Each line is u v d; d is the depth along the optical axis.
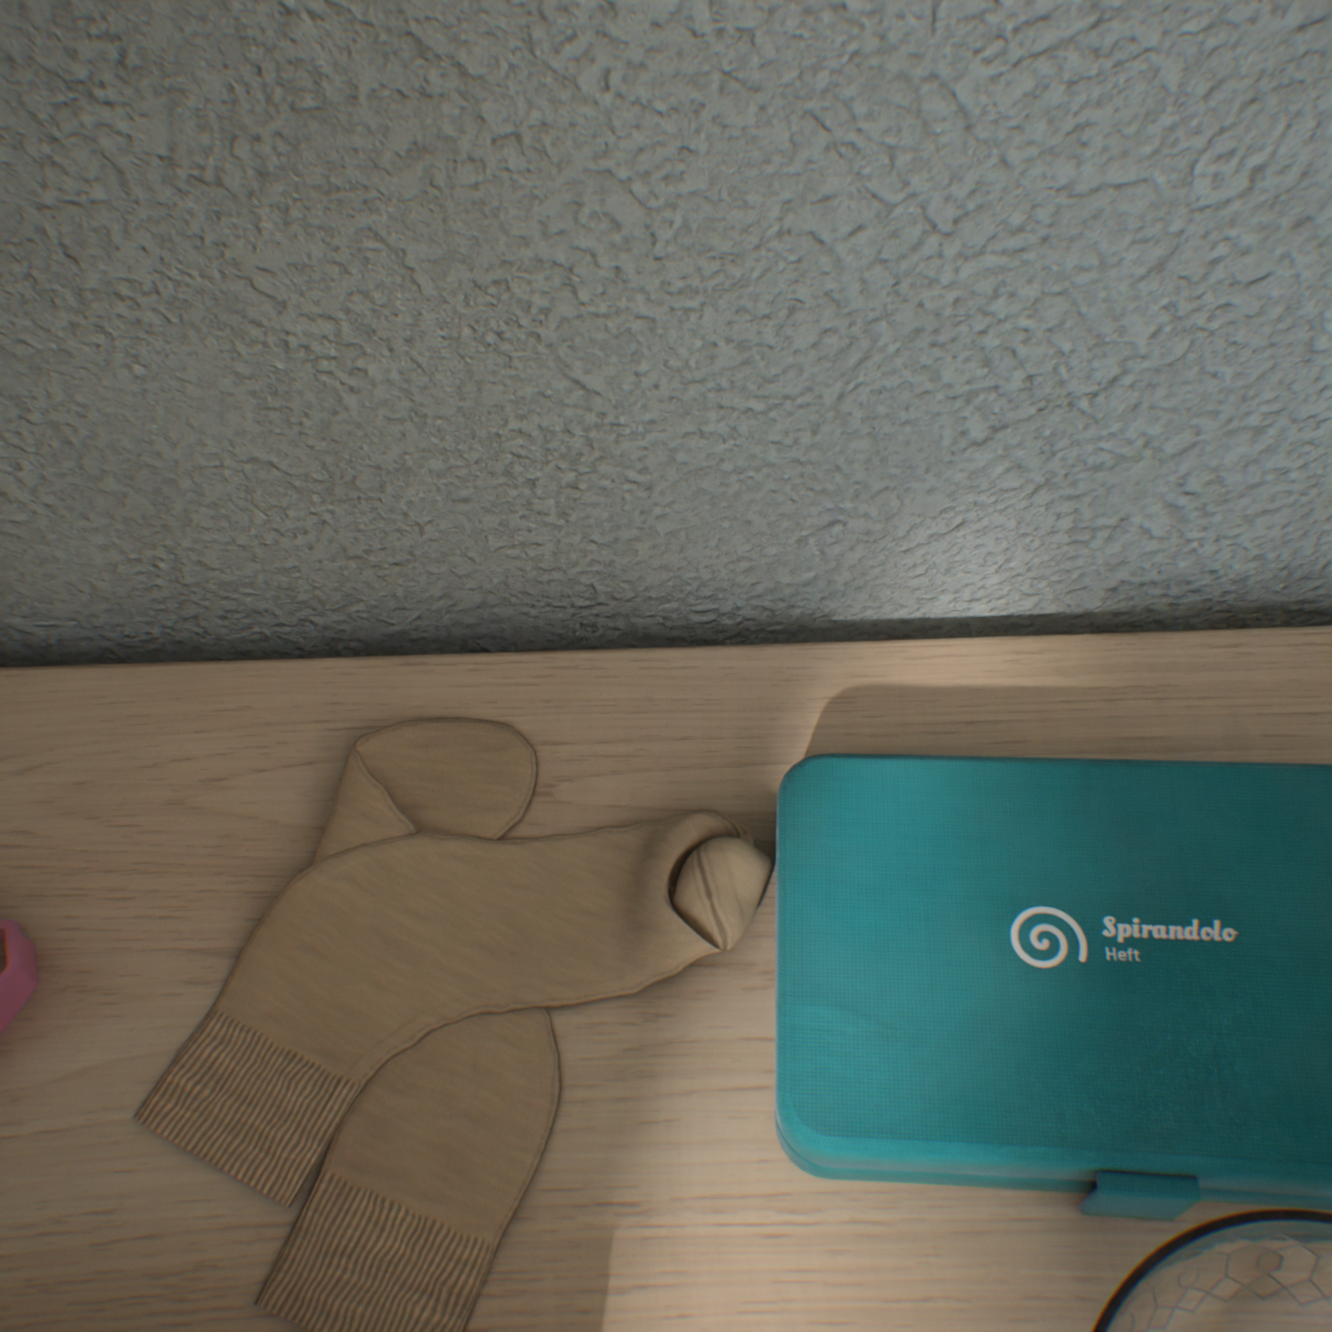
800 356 0.431
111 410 0.451
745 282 0.406
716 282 0.405
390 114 0.358
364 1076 0.458
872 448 0.469
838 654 0.532
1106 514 0.501
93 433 0.461
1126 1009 0.425
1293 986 0.426
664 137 0.364
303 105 0.356
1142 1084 0.414
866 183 0.377
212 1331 0.431
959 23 0.339
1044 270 0.404
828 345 0.427
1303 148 0.371
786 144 0.366
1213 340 0.429
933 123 0.362
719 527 0.505
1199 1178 0.409
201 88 0.352
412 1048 0.465
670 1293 0.429
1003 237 0.393
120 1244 0.444
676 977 0.475
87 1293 0.438
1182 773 0.461
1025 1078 0.416
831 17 0.337
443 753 0.517
